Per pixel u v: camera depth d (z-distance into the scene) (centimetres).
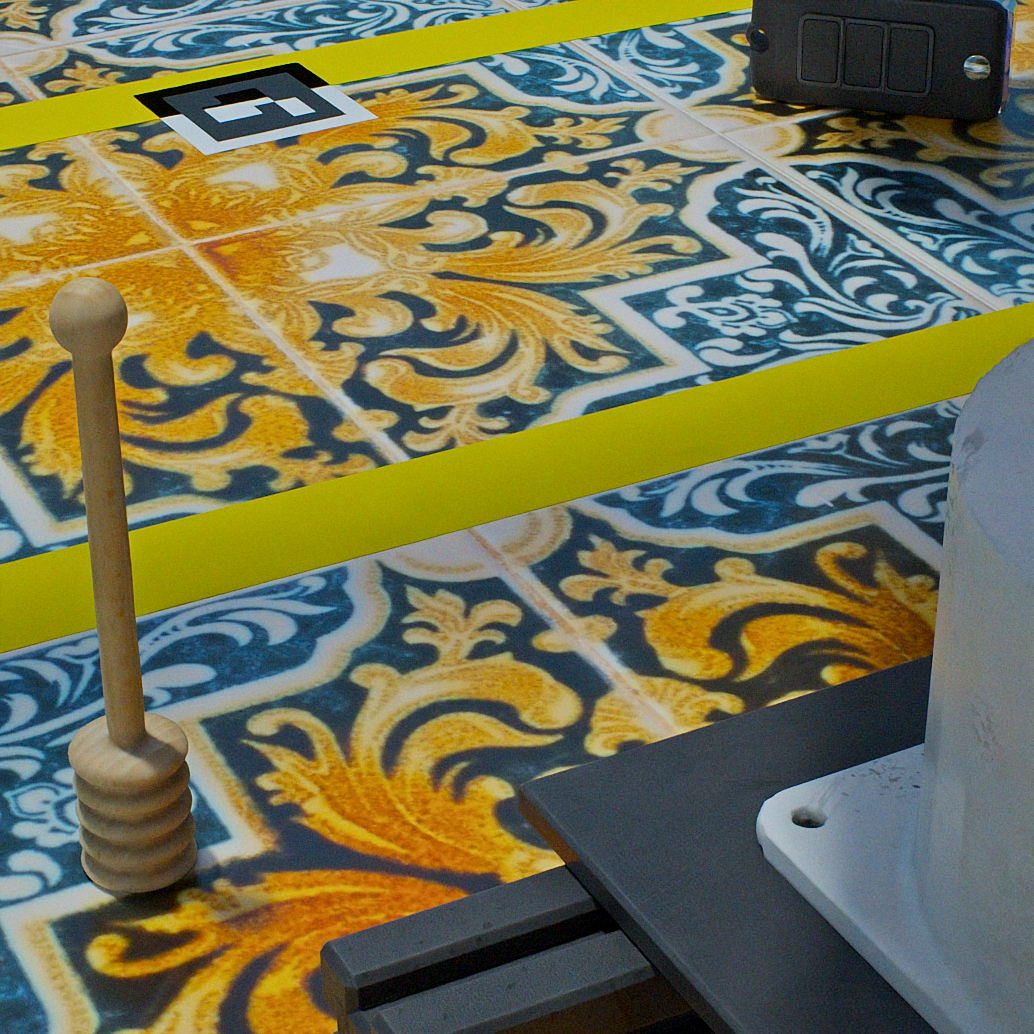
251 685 50.2
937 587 53.0
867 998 36.6
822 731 42.3
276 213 69.8
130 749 43.8
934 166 72.2
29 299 65.3
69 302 39.7
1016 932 34.0
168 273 66.5
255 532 55.2
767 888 38.8
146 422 59.5
